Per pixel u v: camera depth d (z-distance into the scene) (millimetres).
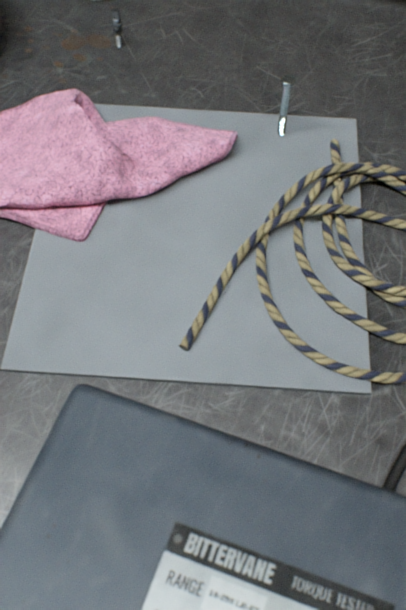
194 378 472
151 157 561
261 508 309
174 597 289
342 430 460
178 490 313
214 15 680
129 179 540
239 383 471
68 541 301
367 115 612
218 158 565
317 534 304
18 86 625
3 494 435
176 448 323
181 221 542
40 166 546
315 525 306
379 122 608
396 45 661
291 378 473
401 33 670
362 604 289
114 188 531
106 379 476
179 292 508
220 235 535
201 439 326
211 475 317
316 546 301
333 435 458
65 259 522
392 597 291
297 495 313
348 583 294
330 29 672
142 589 291
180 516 307
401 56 653
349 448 453
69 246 528
